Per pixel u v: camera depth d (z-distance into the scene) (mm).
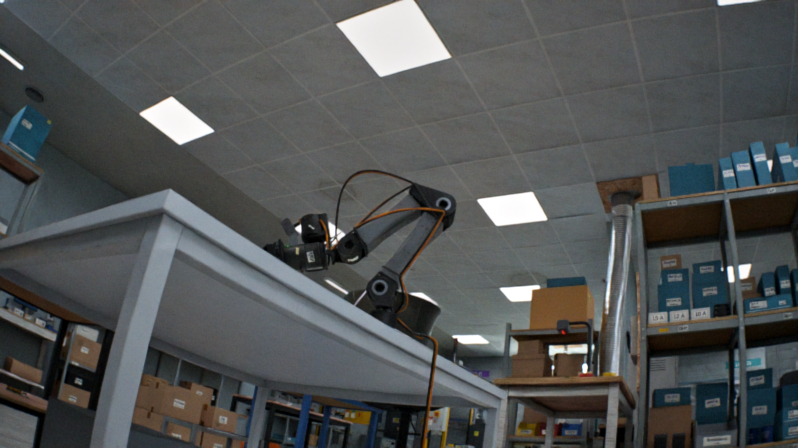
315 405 8759
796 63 2542
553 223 5169
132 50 3580
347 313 878
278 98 3982
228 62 3639
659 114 3400
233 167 5094
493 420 1497
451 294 7571
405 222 1292
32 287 1207
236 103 4107
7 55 3577
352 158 4641
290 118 4211
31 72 3888
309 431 5667
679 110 3306
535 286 6802
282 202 5651
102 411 480
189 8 3143
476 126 3954
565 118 3677
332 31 3250
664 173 4031
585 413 2606
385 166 4686
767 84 2809
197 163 5112
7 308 4194
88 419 832
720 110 3181
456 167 4525
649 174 4090
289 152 4698
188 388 6240
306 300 803
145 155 5103
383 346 984
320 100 3946
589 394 1844
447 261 6460
